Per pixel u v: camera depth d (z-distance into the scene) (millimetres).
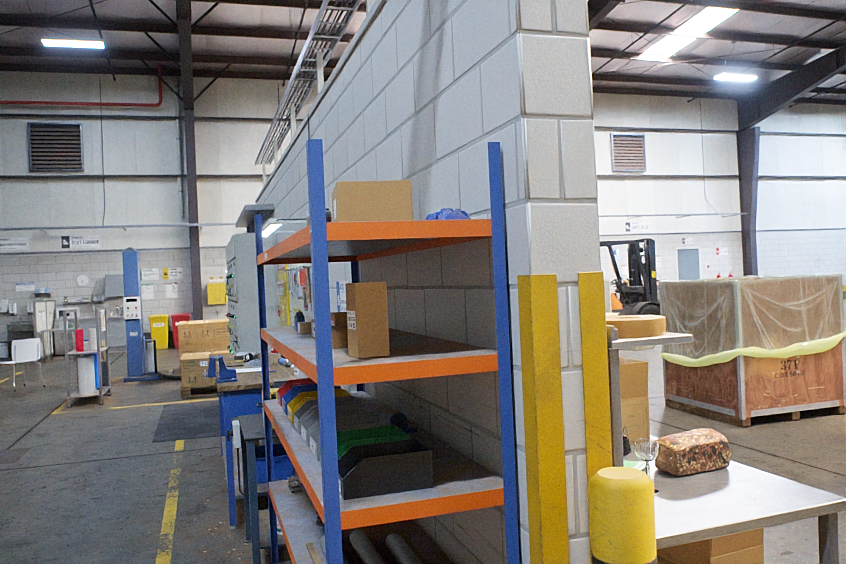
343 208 1846
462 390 2204
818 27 18893
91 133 17941
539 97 1724
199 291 18281
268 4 15173
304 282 5057
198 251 18289
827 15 18071
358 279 3518
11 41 16124
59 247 17673
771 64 21438
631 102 22895
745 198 24057
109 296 18018
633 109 22914
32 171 17506
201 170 18762
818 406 6543
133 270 11802
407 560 2223
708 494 2122
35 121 17542
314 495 1859
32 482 5577
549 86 1733
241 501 4871
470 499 1783
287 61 18489
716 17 17993
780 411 6428
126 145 18196
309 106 19675
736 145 24172
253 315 7170
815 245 25194
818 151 25311
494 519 1997
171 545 4077
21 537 4299
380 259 3132
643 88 22862
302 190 5345
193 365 9727
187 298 18606
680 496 2118
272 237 7241
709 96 23767
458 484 1858
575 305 1745
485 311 1995
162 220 18441
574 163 1751
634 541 1478
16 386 11660
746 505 2005
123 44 16718
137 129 18284
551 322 1719
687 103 23572
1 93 17312
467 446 2180
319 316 1670
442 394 2392
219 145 18914
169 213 18498
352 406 2565
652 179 23092
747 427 6329
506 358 1816
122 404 9318
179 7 13941
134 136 18259
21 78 17455
